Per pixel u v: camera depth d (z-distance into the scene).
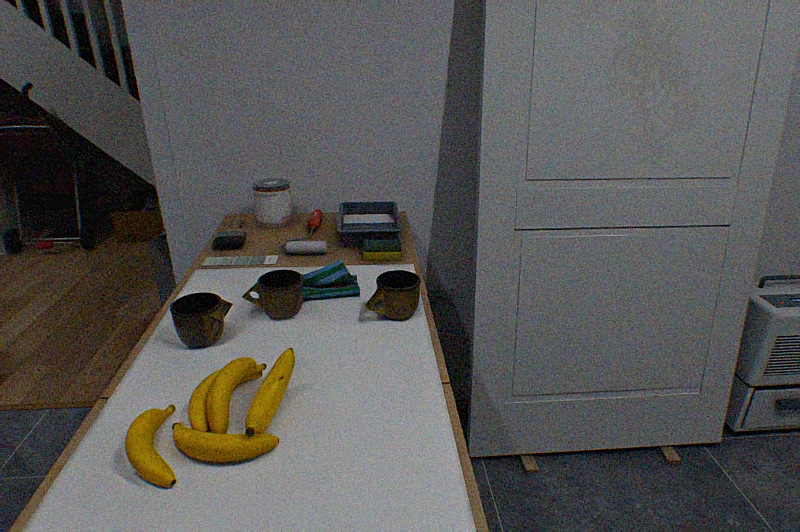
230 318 1.048
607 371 1.703
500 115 1.437
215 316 0.932
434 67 1.532
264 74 1.500
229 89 1.509
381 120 1.583
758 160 1.539
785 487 1.677
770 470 1.742
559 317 1.632
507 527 1.535
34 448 1.797
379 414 0.794
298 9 1.438
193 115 1.531
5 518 1.540
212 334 0.938
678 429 1.793
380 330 1.013
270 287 1.002
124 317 2.609
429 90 1.559
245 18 1.436
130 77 3.605
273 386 0.786
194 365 0.902
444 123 1.603
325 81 1.523
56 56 2.846
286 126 1.567
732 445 1.846
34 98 2.925
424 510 0.637
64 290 2.865
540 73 1.416
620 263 1.597
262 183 1.510
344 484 0.671
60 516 0.622
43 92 2.916
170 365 0.901
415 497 0.654
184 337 0.928
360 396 0.832
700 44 1.430
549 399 1.719
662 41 1.418
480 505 0.644
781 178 1.779
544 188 1.508
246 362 0.822
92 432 0.751
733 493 1.654
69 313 2.638
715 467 1.752
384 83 1.539
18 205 3.293
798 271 1.946
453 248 1.784
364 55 1.502
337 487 0.667
